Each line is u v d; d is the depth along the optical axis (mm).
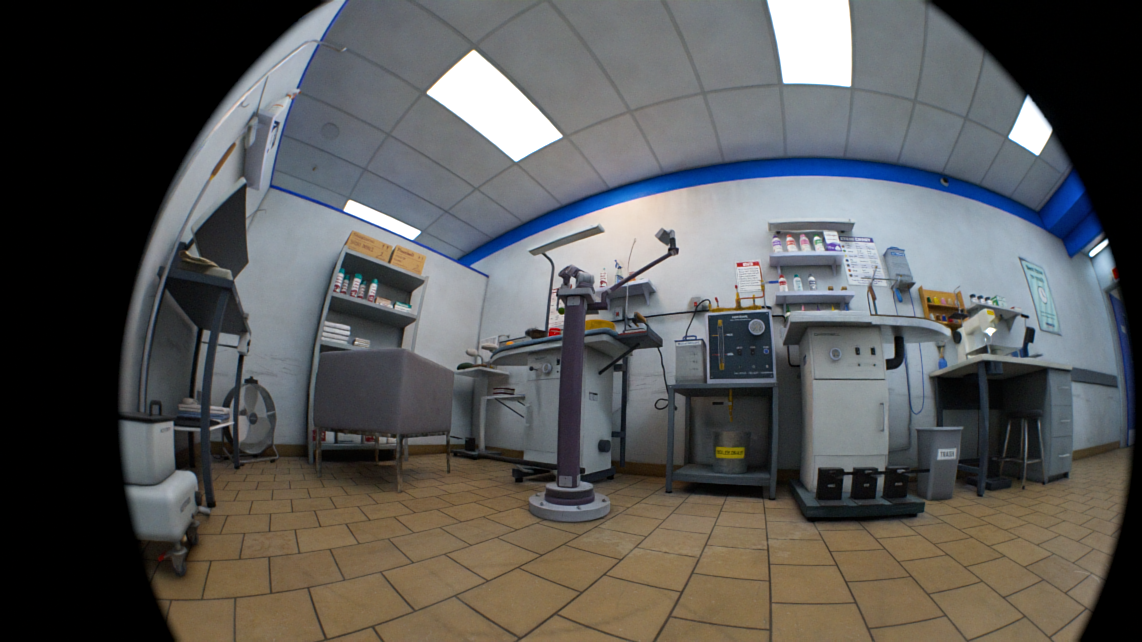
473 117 1342
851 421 1115
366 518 722
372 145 1186
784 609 448
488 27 531
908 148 980
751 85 1077
